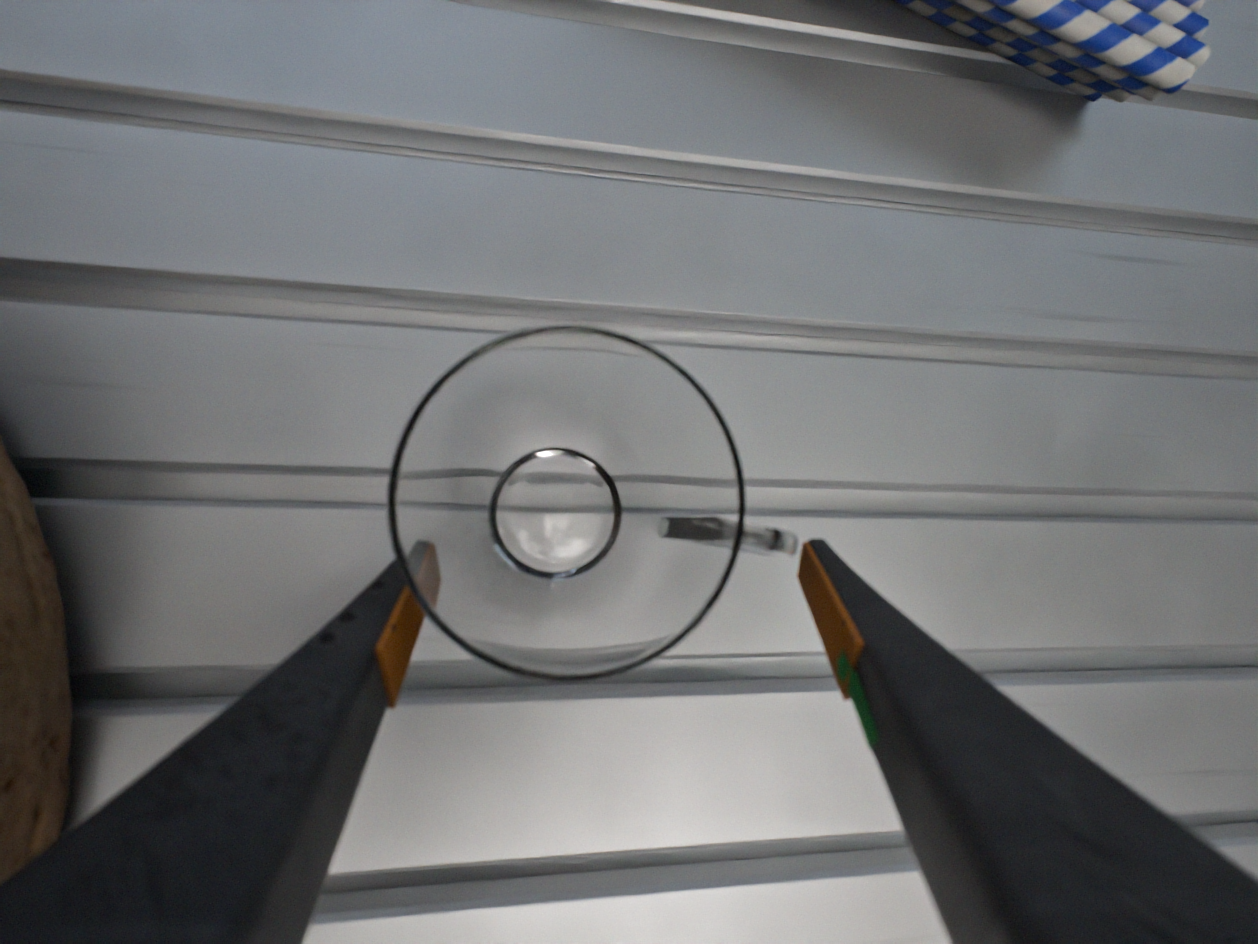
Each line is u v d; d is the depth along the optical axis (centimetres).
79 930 6.4
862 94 20.7
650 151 19.2
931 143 20.9
